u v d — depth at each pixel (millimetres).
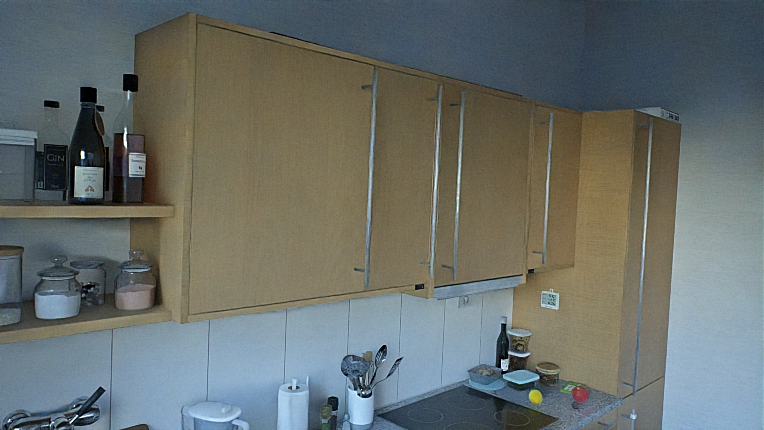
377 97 1834
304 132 1642
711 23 2975
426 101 1999
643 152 2731
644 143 2733
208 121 1433
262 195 1556
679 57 3087
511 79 2967
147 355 1706
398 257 1947
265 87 1542
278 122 1578
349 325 2267
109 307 1452
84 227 1569
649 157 2636
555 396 2637
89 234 1579
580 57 3467
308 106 1646
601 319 2734
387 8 2319
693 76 3036
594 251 2760
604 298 2723
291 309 2065
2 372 1448
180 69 1416
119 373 1651
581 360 2806
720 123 2944
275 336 2023
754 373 2833
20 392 1478
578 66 3457
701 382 3005
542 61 3168
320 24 2088
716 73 2957
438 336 2662
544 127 2560
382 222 1883
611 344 2698
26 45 1448
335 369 2229
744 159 2866
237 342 1917
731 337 2905
